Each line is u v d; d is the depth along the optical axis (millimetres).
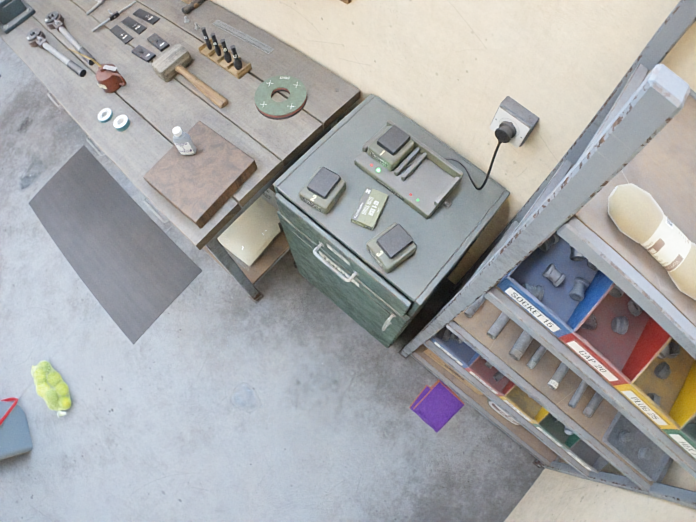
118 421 1794
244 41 1387
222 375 1881
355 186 1180
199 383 1867
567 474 1530
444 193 1121
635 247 468
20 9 1458
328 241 1155
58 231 2094
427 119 1216
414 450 1786
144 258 2050
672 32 496
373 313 1445
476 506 1700
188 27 1419
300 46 1361
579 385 1040
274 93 1304
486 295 792
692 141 526
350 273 1262
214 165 1166
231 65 1322
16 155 2268
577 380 1053
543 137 943
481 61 898
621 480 1093
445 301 1840
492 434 1806
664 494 881
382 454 1781
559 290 777
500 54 843
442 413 1831
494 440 1797
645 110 288
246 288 1776
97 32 1435
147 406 1824
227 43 1385
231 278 2027
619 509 1071
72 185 2185
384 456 1778
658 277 456
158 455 1753
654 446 982
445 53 957
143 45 1395
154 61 1275
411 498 1717
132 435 1777
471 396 1710
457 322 1104
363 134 1235
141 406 1823
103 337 1921
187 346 1920
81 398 1820
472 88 989
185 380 1869
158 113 1288
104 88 1294
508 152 1076
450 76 1009
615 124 324
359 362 1910
